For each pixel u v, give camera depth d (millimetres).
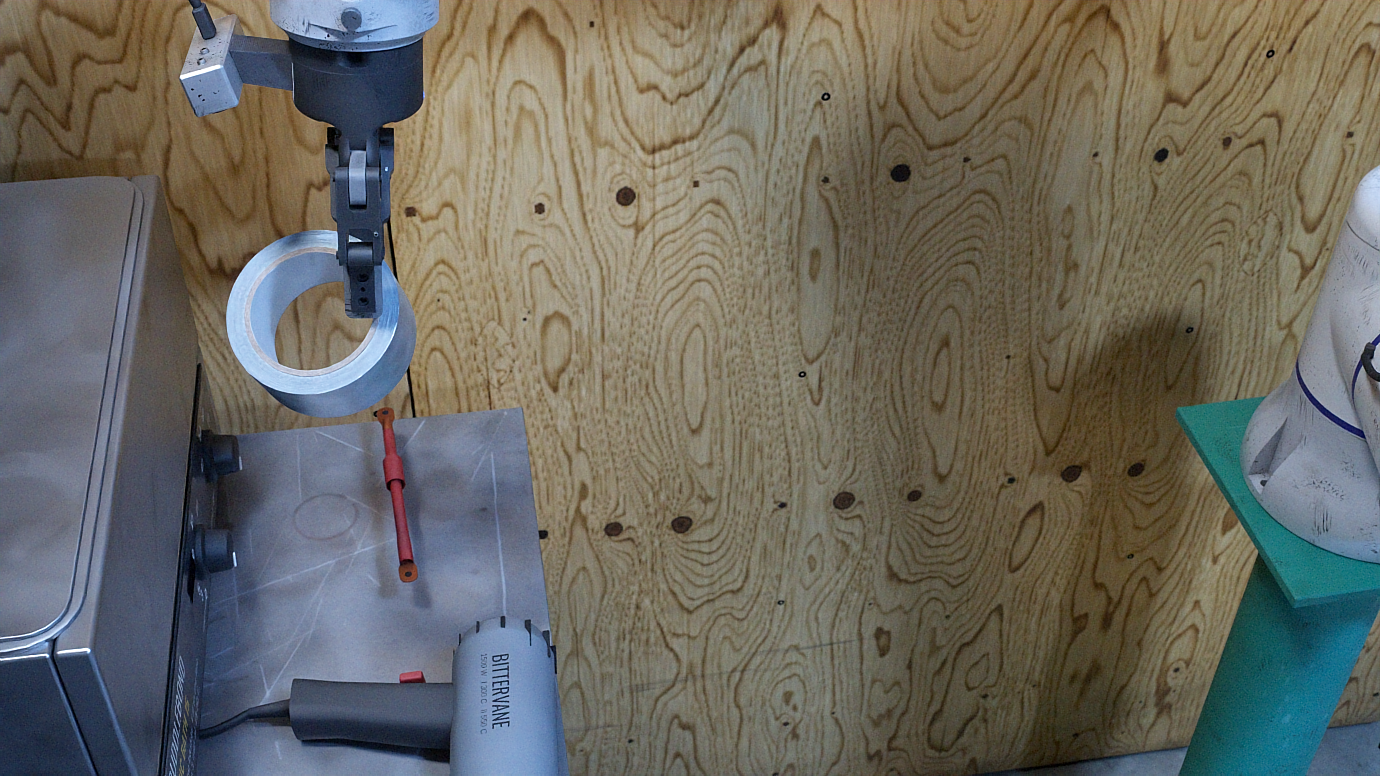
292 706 1157
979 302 1590
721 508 1722
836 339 1591
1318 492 1321
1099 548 1868
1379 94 1502
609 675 1875
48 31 1251
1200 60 1444
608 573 1760
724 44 1355
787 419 1652
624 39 1336
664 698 1920
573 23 1319
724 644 1872
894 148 1452
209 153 1343
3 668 876
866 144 1445
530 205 1429
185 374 1241
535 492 1662
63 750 928
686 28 1339
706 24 1340
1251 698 1539
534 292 1493
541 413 1592
